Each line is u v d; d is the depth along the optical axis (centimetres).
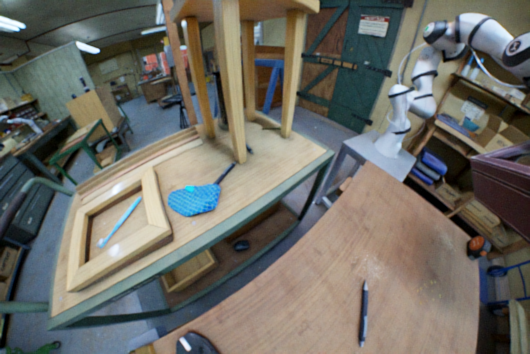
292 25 25.2
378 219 32.8
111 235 22.9
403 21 78.4
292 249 29.1
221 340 15.3
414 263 22.1
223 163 42.4
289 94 39.4
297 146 48.9
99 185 34.1
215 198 31.5
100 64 344.8
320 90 232.5
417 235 27.3
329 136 204.4
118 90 476.0
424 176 107.5
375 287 20.6
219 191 33.7
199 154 45.7
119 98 486.9
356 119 203.8
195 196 32.4
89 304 11.2
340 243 29.3
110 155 147.1
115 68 406.4
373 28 108.3
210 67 526.9
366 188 41.2
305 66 227.0
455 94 74.6
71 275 11.5
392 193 39.1
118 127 159.5
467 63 50.2
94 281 14.1
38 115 96.6
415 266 21.5
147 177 32.7
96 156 131.4
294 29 25.6
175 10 18.9
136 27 296.4
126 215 26.8
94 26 158.2
